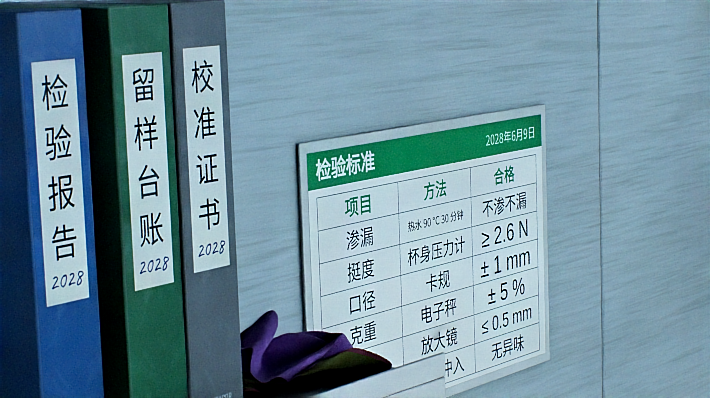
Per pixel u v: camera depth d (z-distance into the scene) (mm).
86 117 1119
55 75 1097
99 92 1130
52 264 1106
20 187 1092
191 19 1186
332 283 1727
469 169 1893
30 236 1092
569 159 2059
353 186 1741
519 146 1965
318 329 1715
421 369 1338
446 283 1875
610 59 2115
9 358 1125
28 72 1080
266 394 1326
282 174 1667
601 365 2150
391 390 1311
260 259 1651
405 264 1817
